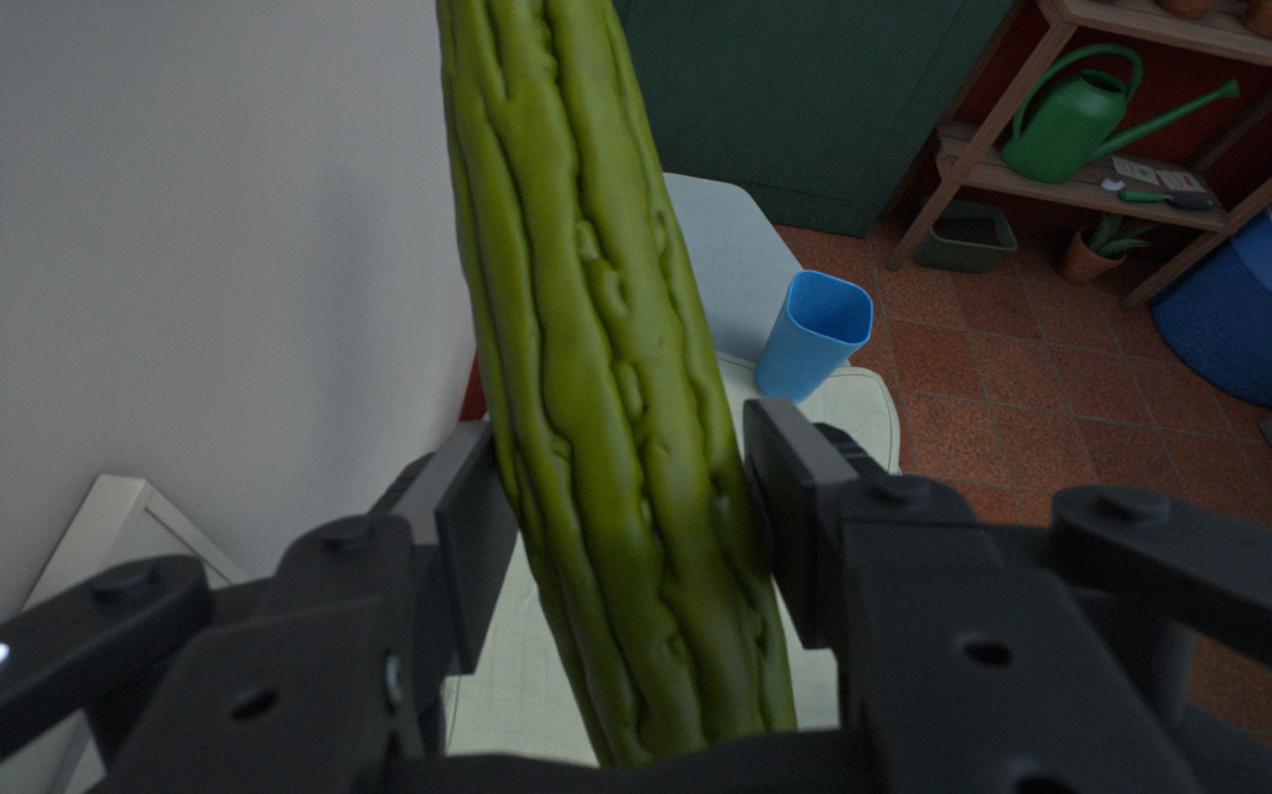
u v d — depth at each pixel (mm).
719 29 1539
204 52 136
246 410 177
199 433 155
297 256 196
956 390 1769
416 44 286
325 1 190
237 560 185
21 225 98
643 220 93
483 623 84
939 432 1680
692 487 84
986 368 1834
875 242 2060
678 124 1753
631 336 87
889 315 1887
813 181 1878
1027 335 1938
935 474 1604
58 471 112
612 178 93
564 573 87
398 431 355
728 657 84
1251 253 1772
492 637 403
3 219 95
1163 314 2028
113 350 122
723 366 551
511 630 407
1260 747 56
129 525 120
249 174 161
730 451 91
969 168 1674
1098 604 55
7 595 105
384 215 275
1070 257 2062
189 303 144
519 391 89
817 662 427
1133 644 55
